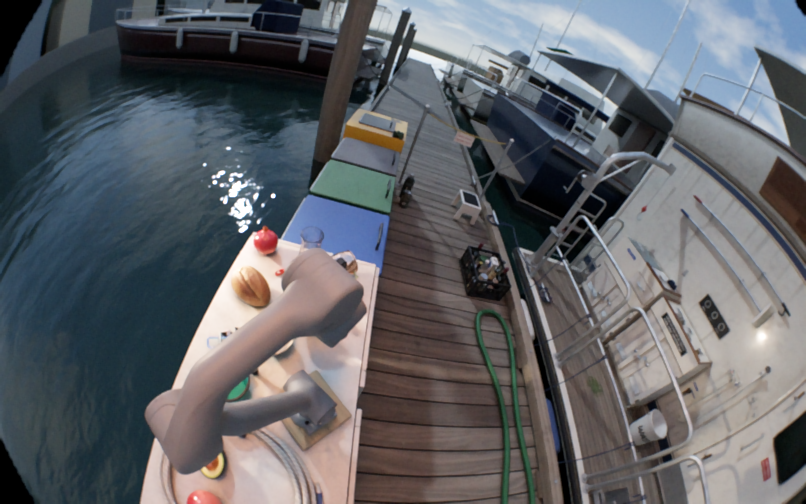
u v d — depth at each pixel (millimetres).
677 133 2112
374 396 1418
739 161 1348
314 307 240
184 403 159
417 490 1109
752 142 1154
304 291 245
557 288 2781
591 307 2729
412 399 1486
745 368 1084
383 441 1252
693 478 1042
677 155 2131
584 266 3114
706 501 500
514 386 1716
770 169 1000
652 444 1643
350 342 766
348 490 489
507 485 1201
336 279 255
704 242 1760
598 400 1867
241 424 262
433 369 1664
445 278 2292
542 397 1601
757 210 1192
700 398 1399
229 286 730
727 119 1398
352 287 259
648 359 1830
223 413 243
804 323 605
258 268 817
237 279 681
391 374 1549
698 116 1769
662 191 2333
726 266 1491
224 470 406
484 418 1519
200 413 164
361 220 1354
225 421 243
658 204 2377
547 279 2829
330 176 1539
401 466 1181
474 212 2913
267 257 860
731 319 1347
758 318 1058
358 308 330
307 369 663
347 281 260
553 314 2450
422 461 1231
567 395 1822
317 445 537
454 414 1486
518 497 1183
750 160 1216
